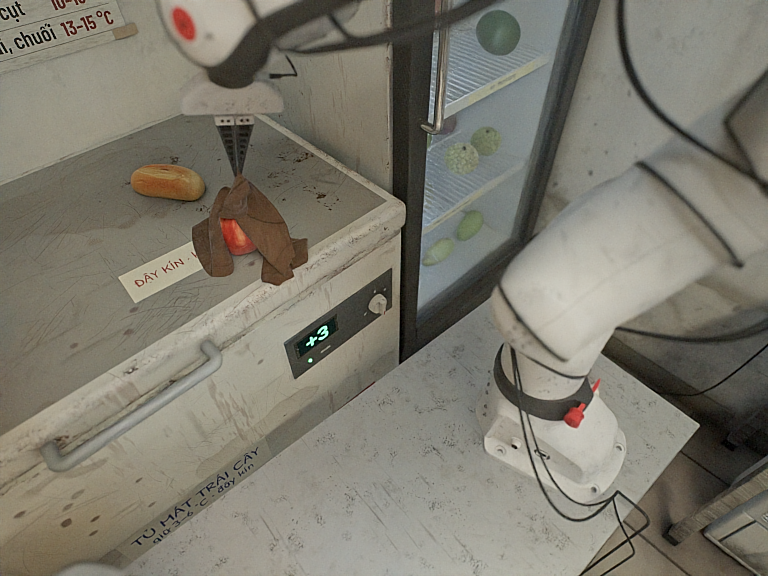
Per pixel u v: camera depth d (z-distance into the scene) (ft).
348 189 2.884
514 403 2.107
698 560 4.038
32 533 2.167
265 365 2.712
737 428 4.525
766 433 4.456
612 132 4.021
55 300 2.341
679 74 3.435
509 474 2.267
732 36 3.101
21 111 3.164
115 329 2.216
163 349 2.140
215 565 2.038
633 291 1.316
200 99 1.773
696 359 4.591
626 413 2.460
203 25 1.110
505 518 2.138
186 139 3.292
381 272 3.036
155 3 3.359
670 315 4.545
